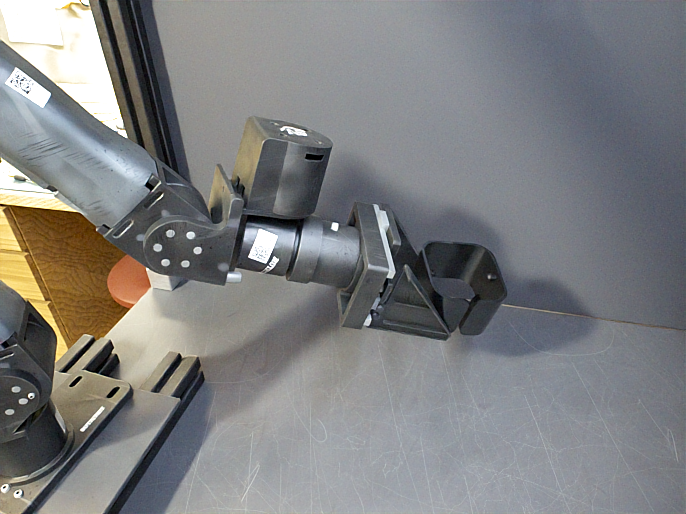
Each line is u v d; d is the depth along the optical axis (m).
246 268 0.415
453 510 0.451
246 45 0.581
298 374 0.592
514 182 0.586
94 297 1.428
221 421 0.540
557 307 0.665
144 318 0.685
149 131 0.636
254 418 0.542
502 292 0.453
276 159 0.362
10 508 0.407
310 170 0.374
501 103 0.541
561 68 0.506
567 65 0.503
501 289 0.455
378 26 0.531
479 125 0.560
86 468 0.446
